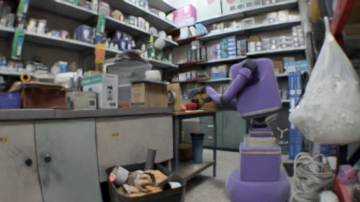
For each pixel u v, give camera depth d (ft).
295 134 8.015
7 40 5.295
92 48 7.502
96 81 3.183
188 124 13.139
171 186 2.466
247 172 4.722
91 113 2.874
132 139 3.609
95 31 7.594
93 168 2.857
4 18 4.637
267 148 4.658
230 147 10.319
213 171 6.788
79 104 2.796
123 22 8.645
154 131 4.138
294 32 8.527
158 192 2.161
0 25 4.552
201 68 12.148
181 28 12.515
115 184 2.831
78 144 2.674
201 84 12.052
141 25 9.735
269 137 4.778
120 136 3.374
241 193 4.513
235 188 4.705
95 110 2.938
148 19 11.238
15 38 4.736
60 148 2.427
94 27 8.012
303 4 8.880
